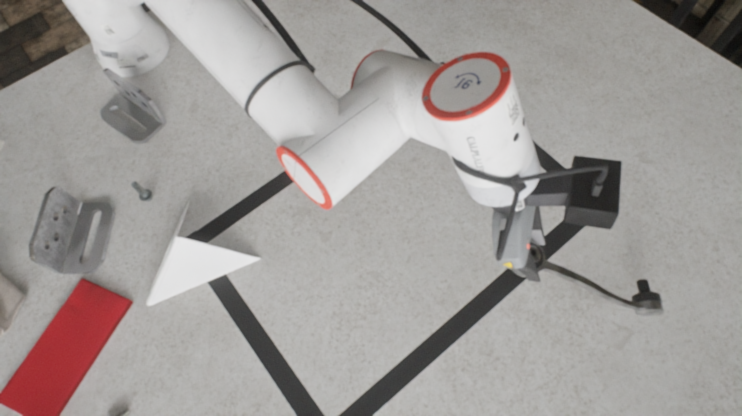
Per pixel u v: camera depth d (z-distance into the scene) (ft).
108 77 2.939
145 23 3.080
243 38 1.476
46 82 3.197
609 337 2.314
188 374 2.313
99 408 2.259
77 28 7.200
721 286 2.405
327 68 3.157
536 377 2.245
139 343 2.389
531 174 1.523
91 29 2.901
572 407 2.182
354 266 2.528
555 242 2.544
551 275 2.464
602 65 3.077
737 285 2.404
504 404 2.198
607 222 1.523
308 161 1.412
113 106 3.051
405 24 3.309
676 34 3.172
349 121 1.468
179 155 2.890
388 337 2.355
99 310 2.442
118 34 2.952
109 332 2.388
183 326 2.419
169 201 2.749
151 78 3.177
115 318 2.419
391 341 2.346
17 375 2.312
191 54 3.261
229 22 1.481
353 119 1.472
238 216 2.688
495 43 3.198
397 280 2.484
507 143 1.369
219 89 3.112
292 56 1.529
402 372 2.278
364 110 1.486
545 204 1.658
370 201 2.699
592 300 2.398
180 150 2.907
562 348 2.300
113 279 2.548
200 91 3.110
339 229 2.628
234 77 1.494
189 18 1.493
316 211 2.684
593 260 2.492
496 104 1.257
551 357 2.283
